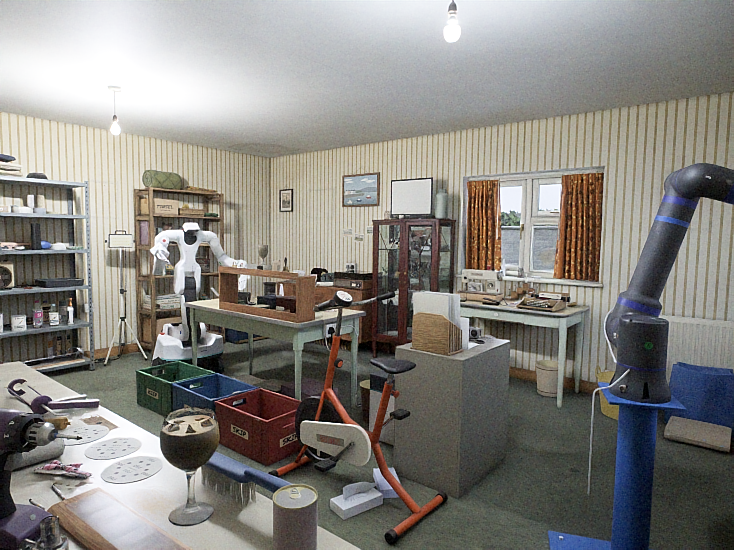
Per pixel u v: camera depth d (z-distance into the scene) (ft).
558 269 14.103
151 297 16.701
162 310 16.984
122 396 12.759
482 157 15.262
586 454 9.696
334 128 15.679
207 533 2.765
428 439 8.282
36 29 8.301
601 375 12.354
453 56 9.286
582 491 8.275
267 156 21.488
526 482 8.554
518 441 10.272
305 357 17.077
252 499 3.086
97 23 8.030
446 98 12.110
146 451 3.791
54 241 15.335
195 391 11.490
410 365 7.403
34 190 14.829
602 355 13.330
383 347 18.151
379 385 10.087
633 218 12.666
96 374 14.701
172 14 7.663
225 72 10.382
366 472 8.838
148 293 17.816
